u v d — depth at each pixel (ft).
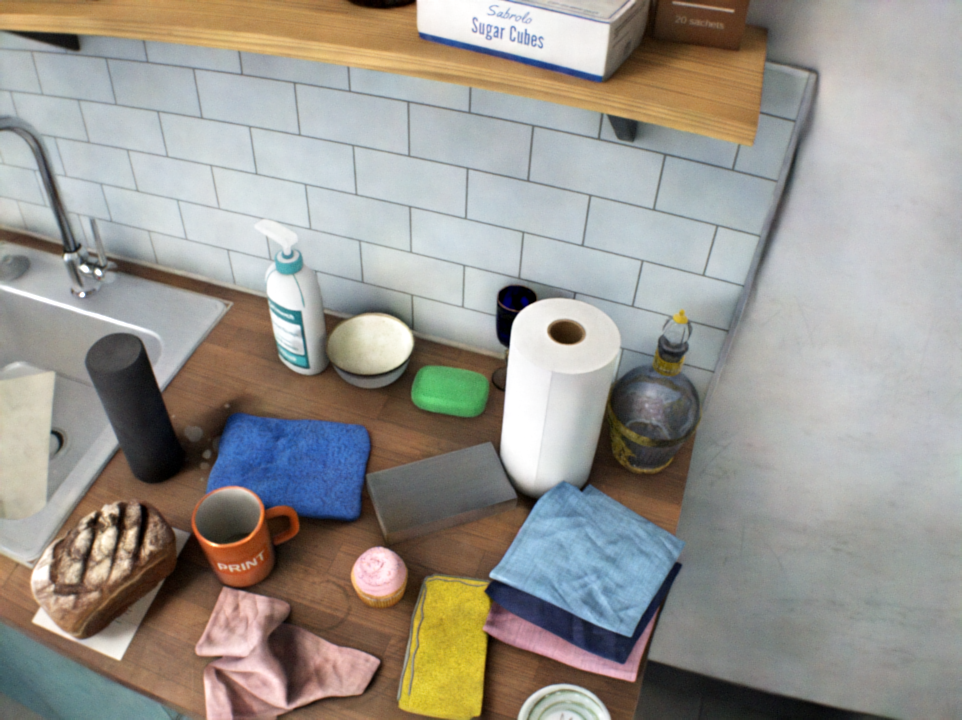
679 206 2.967
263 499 3.153
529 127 2.941
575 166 2.995
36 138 3.337
